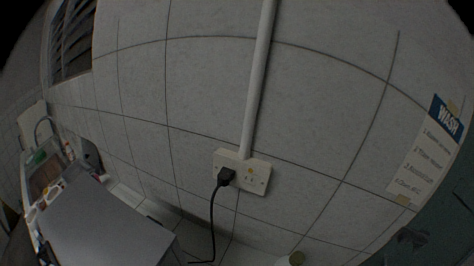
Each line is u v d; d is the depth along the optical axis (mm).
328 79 203
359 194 293
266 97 255
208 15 189
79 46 326
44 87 611
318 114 241
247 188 354
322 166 292
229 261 495
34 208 295
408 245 331
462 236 193
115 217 226
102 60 292
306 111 246
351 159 262
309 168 304
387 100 179
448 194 187
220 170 329
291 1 144
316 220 375
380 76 164
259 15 173
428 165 189
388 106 183
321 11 140
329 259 455
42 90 686
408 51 113
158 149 420
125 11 190
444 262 287
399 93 162
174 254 240
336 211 339
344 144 252
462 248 202
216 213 495
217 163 341
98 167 630
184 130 352
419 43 91
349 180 286
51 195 412
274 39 193
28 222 240
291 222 408
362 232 347
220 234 566
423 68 112
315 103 233
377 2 88
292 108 251
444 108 119
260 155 326
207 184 430
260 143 310
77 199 225
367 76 174
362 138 233
